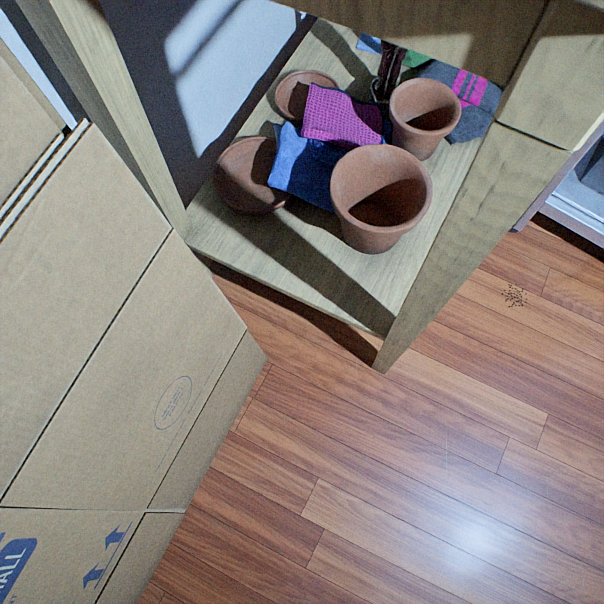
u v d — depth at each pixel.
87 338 0.436
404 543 0.796
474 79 0.842
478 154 0.288
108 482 0.557
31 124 0.322
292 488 0.829
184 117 0.756
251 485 0.832
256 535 0.804
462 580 0.774
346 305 0.731
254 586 0.776
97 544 0.584
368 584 0.775
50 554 0.500
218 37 0.739
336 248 0.762
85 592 0.598
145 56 0.605
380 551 0.792
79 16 0.382
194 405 0.693
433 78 0.826
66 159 0.344
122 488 0.592
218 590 0.775
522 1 0.199
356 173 0.706
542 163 0.269
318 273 0.749
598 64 0.201
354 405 0.876
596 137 0.686
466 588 0.770
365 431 0.861
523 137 0.259
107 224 0.407
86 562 0.575
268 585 0.777
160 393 0.594
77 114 0.543
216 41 0.739
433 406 0.873
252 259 0.758
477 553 0.788
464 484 0.826
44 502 0.462
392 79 0.796
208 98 0.797
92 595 0.618
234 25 0.765
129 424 0.554
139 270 0.470
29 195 0.332
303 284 0.743
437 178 0.804
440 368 0.897
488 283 0.953
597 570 0.773
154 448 0.630
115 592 0.679
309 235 0.771
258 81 0.940
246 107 0.944
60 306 0.392
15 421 0.390
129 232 0.436
